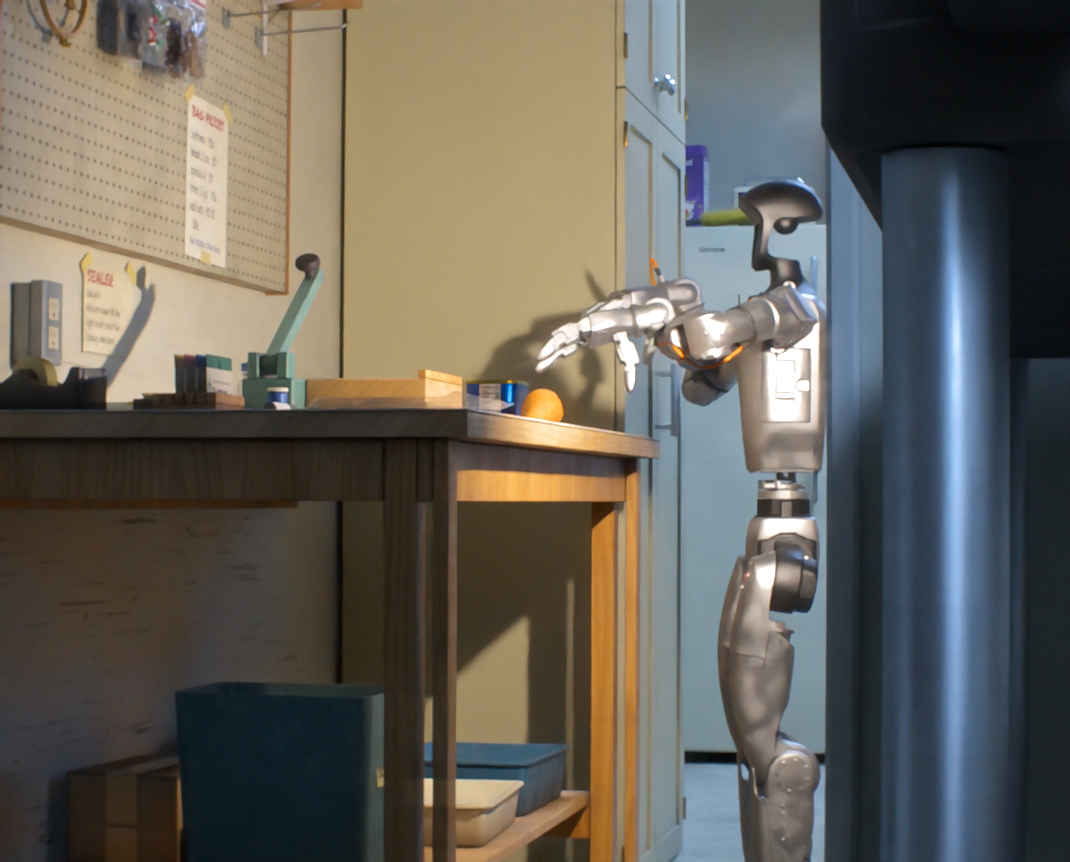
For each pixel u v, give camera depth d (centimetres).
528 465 354.7
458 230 488.3
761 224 408.8
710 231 751.7
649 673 512.9
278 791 309.9
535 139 485.7
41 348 335.2
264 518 446.7
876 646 119.7
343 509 491.1
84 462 308.5
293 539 463.9
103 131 358.8
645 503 509.8
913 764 46.0
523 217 485.7
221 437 302.4
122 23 354.4
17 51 327.7
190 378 308.9
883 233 47.1
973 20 43.5
